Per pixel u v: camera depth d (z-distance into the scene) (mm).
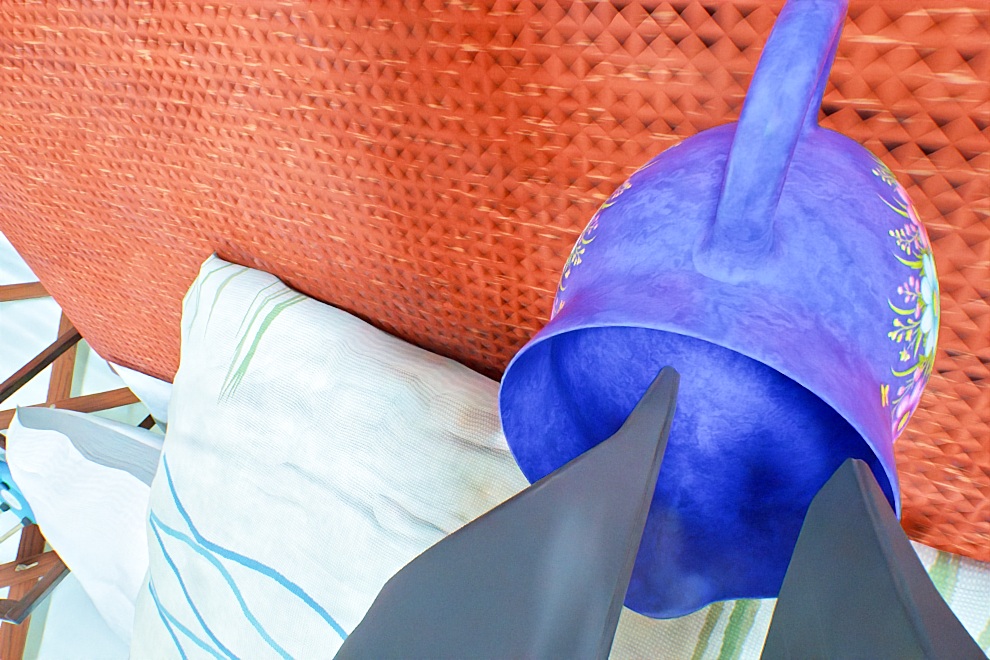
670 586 203
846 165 165
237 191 407
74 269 599
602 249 171
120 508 647
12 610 957
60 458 707
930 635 81
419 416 307
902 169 205
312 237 394
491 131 271
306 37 293
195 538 386
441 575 63
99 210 505
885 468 128
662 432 98
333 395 338
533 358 182
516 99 255
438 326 382
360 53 282
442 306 367
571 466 84
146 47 361
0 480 1042
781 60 120
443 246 333
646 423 98
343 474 325
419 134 293
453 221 318
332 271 406
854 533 101
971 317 226
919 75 187
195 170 415
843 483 111
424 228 332
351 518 316
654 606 208
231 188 408
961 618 214
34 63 416
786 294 142
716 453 220
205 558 379
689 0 202
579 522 76
